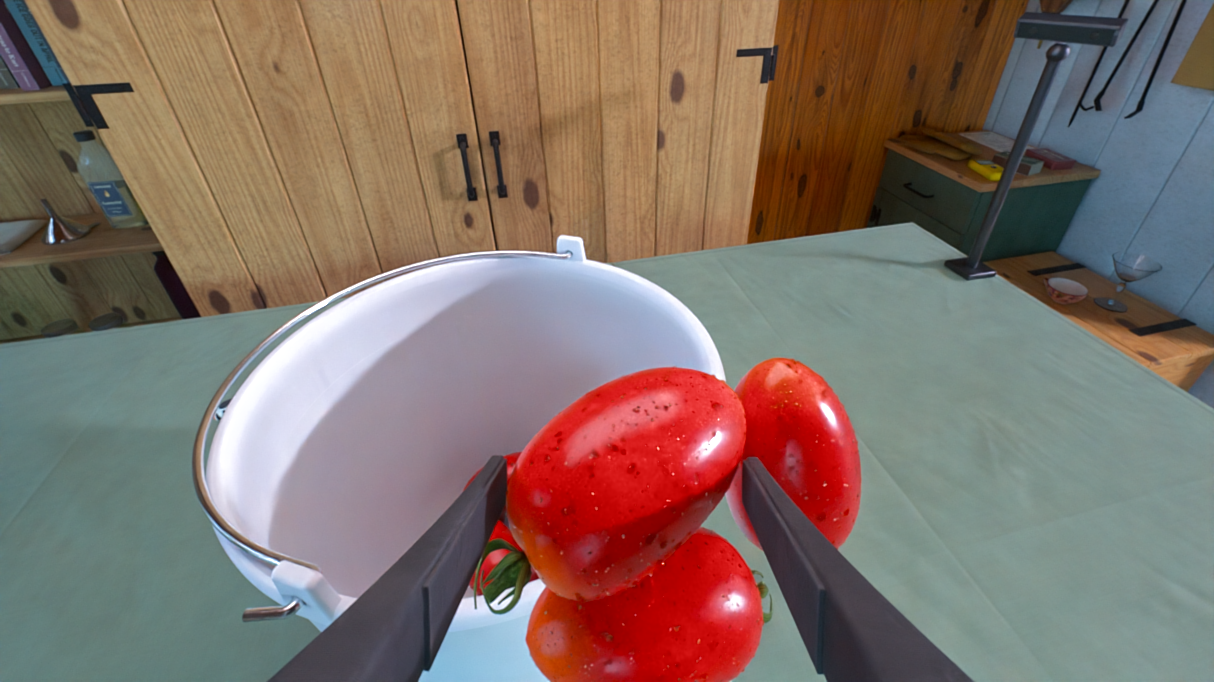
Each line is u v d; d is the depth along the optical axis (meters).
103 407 0.711
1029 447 0.640
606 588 0.131
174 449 0.650
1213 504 0.574
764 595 0.184
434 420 0.511
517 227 1.123
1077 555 0.528
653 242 1.226
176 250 0.981
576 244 0.452
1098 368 0.757
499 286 0.479
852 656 0.082
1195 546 0.534
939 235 1.784
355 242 1.055
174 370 0.772
